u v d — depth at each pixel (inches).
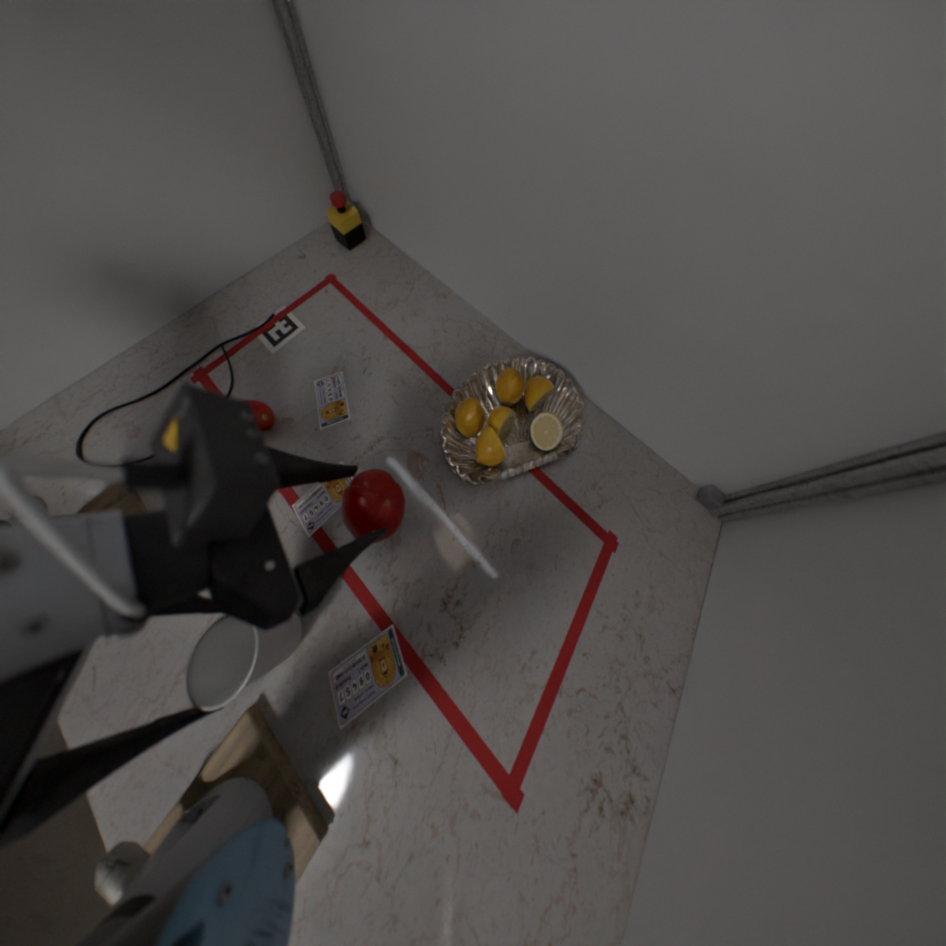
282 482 9.07
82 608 4.29
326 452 16.50
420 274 23.22
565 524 15.83
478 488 16.30
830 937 6.41
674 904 9.19
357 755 11.42
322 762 11.26
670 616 14.32
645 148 9.65
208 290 20.37
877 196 7.13
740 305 10.45
